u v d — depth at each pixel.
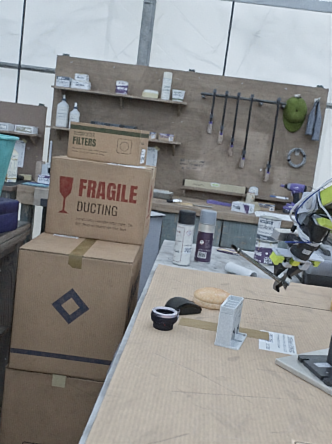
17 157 3.896
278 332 1.337
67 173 2.144
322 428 0.893
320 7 4.013
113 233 2.171
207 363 1.094
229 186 4.153
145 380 0.983
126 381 0.968
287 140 4.120
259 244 2.207
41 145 4.236
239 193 4.122
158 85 4.118
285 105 4.035
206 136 4.150
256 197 4.118
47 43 4.500
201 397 0.946
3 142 1.944
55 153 4.235
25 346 1.929
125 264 1.876
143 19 4.113
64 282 1.893
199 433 0.829
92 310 1.903
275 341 1.271
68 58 4.128
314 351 1.205
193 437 0.815
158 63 4.469
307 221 1.341
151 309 1.383
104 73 4.128
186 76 4.096
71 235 2.179
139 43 4.154
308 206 1.317
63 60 4.132
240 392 0.985
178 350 1.142
